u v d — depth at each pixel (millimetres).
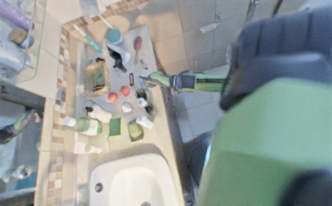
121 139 831
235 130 131
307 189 84
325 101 106
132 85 917
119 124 828
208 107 1647
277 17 177
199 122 1618
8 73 572
